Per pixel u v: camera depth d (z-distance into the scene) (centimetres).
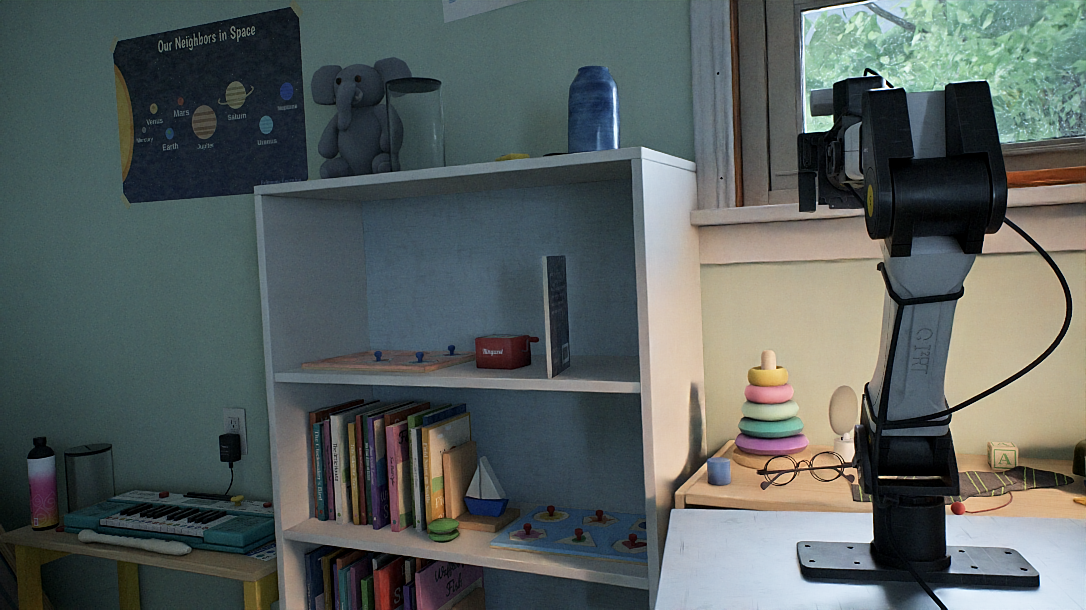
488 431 168.9
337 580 157.4
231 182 198.0
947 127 67.5
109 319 219.7
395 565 153.6
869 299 138.3
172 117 204.8
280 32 188.4
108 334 220.3
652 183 124.6
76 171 221.3
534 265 161.8
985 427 132.2
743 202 149.6
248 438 201.3
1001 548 79.7
